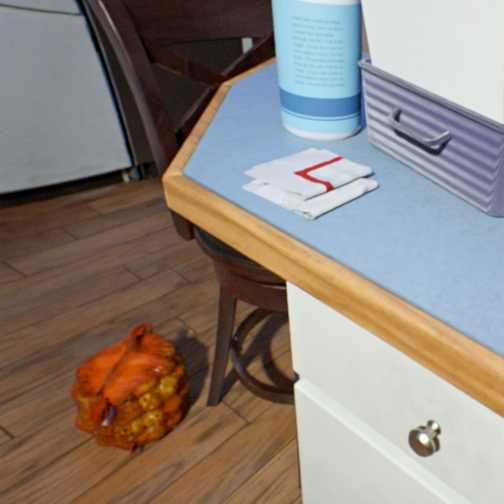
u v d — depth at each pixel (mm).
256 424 1292
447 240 479
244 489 1149
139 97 888
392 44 542
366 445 539
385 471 537
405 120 576
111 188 2188
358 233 470
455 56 474
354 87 639
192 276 1755
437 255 455
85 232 1899
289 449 1244
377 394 485
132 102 2060
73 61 1866
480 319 386
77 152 1977
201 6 991
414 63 529
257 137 633
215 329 1555
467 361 356
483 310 396
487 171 503
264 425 1292
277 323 1608
